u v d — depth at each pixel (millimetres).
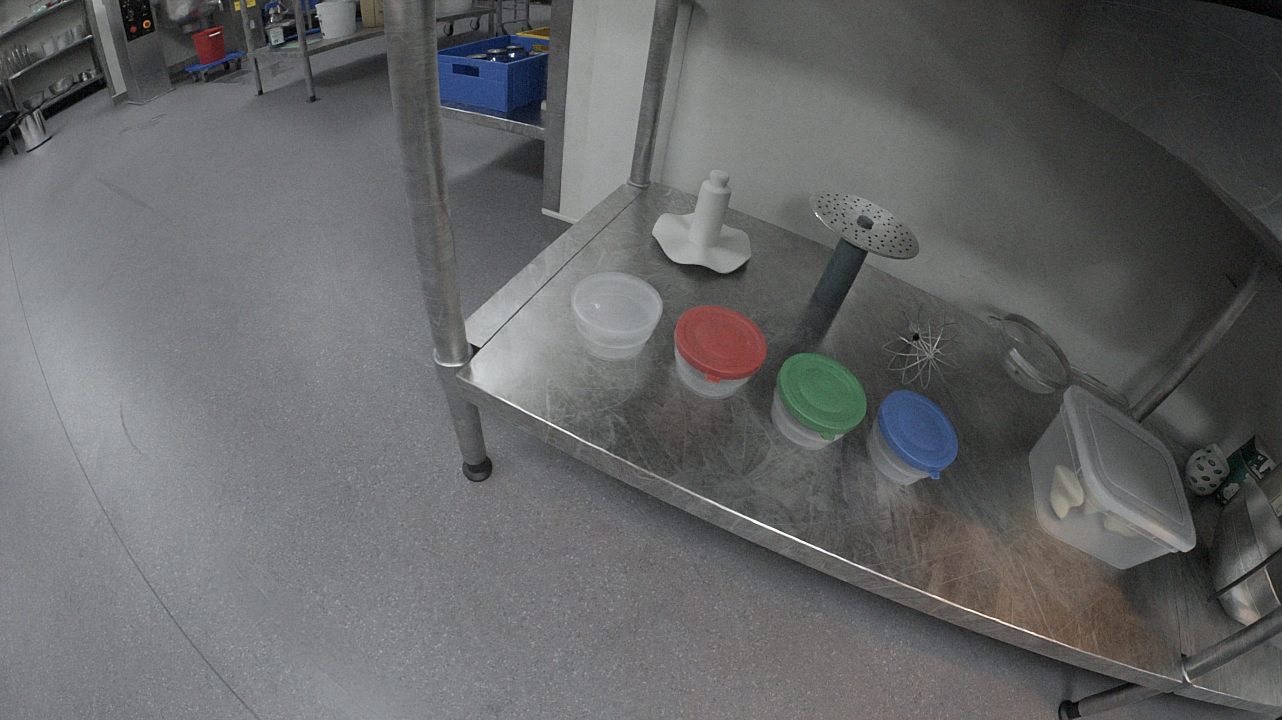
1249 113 93
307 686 464
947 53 511
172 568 517
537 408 490
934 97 565
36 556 432
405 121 312
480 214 1237
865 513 437
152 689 387
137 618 446
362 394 797
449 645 540
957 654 554
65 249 1018
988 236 648
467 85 1166
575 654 553
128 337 805
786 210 823
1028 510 445
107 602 442
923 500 451
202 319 872
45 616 377
